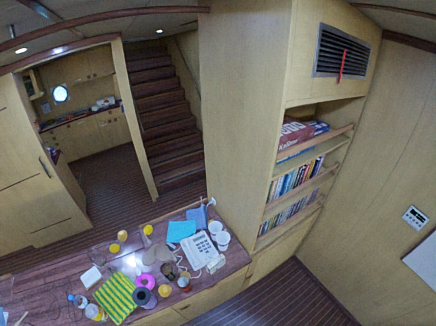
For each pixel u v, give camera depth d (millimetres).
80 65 2414
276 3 327
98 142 3238
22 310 544
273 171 669
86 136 3033
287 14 320
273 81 446
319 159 899
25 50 602
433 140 513
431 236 573
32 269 761
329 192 1176
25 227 1437
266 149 574
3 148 999
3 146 992
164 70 2895
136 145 1859
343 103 868
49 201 1520
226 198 997
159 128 2641
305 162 725
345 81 564
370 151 833
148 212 2285
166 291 763
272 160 571
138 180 2777
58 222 1690
